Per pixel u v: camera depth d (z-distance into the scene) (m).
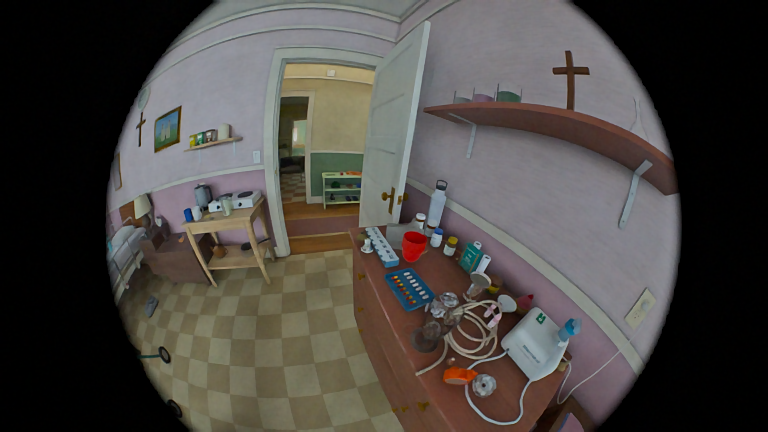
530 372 0.215
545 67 0.231
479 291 0.430
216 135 0.799
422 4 0.535
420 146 0.977
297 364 0.765
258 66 0.679
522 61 0.293
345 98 2.356
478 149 0.607
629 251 0.128
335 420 0.497
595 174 0.221
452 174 0.769
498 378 0.242
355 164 3.075
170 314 0.453
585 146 0.224
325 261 1.743
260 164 1.153
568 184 0.310
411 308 0.420
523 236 0.475
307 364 0.788
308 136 2.437
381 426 0.508
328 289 1.419
